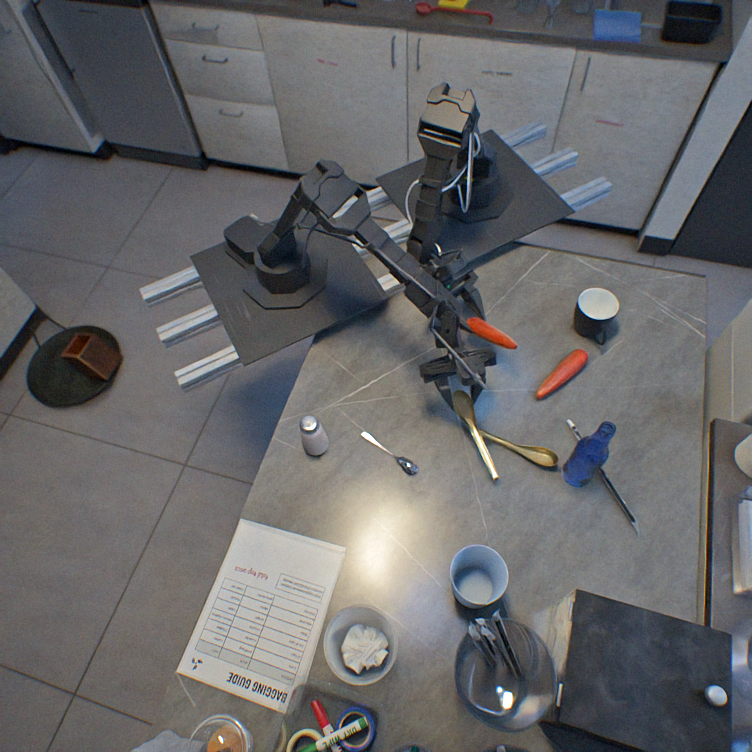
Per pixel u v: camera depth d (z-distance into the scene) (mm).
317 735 975
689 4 1859
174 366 2482
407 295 1080
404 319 1419
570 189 2487
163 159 3094
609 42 1928
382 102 2400
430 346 1376
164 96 2703
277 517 1194
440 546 1144
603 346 1346
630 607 904
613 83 2057
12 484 2258
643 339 1348
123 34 2480
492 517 1166
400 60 2221
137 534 2128
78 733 1823
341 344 1395
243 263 1468
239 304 1416
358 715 1010
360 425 1285
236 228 1468
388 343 1388
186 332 1406
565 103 2171
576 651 879
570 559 1116
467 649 1050
